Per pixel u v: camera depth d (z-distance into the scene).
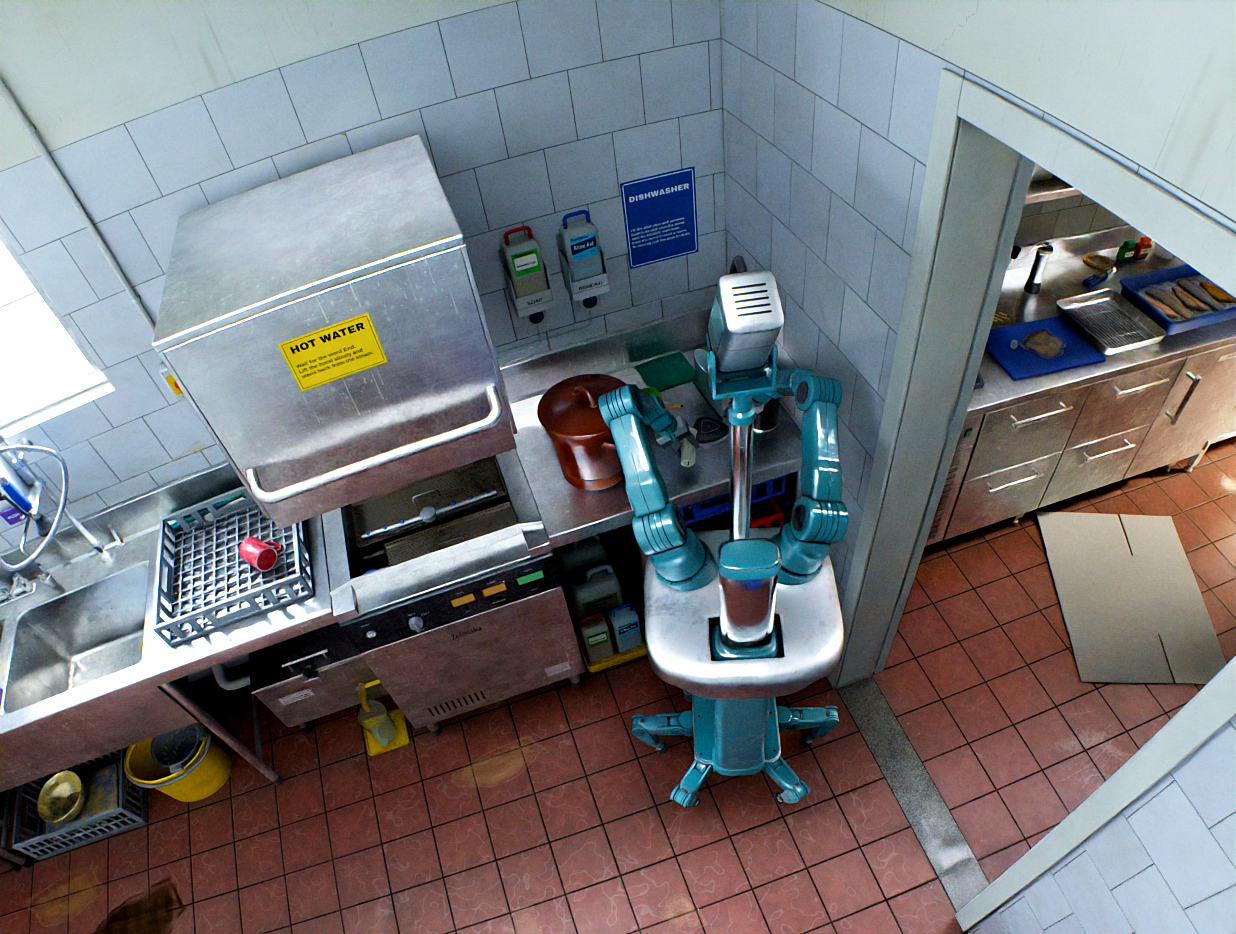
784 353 2.293
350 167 1.733
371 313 1.509
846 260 1.735
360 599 2.278
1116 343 2.483
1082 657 2.804
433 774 2.899
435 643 2.454
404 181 1.628
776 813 2.652
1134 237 2.799
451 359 1.661
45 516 2.153
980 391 2.411
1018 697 2.762
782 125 1.752
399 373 1.647
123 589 2.518
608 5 1.709
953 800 2.587
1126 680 2.724
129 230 1.777
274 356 1.510
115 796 2.964
